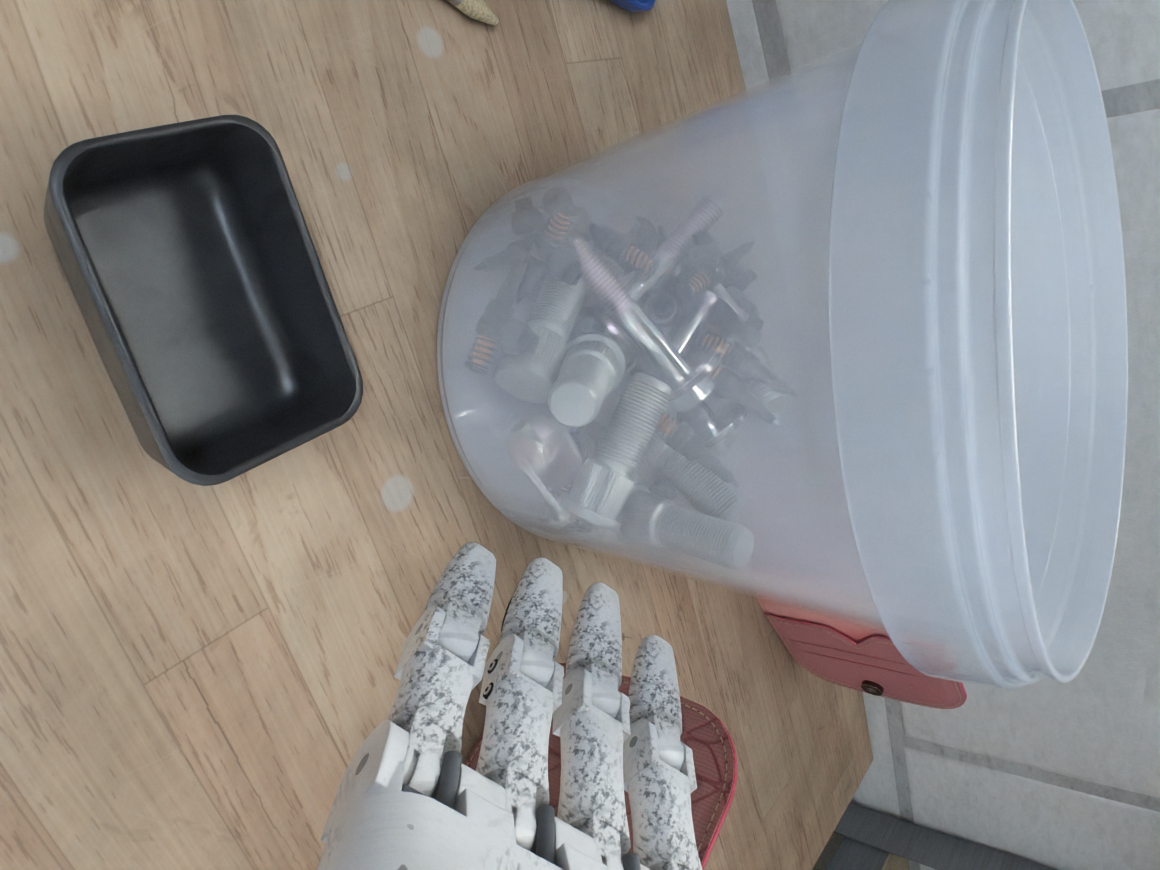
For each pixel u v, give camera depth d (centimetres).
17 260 17.9
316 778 24.2
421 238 27.2
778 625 45.7
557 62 32.2
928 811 58.8
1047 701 47.8
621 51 35.4
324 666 24.5
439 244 27.8
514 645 16.1
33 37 17.9
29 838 18.0
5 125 17.5
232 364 21.9
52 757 18.5
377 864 9.2
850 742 56.1
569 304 29.3
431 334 27.6
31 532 18.3
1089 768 47.5
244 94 22.2
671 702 18.5
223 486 22.0
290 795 23.5
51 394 18.6
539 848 11.8
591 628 18.9
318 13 23.9
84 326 19.2
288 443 20.0
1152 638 41.5
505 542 30.4
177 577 21.0
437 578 27.9
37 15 17.9
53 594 18.6
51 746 18.5
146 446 19.1
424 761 11.8
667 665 19.7
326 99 24.3
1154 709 43.0
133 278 19.8
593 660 17.9
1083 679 45.4
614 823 13.7
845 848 60.0
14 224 17.8
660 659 19.7
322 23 24.0
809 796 51.1
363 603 25.6
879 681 44.5
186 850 21.0
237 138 19.5
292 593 23.7
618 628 19.5
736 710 43.6
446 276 28.1
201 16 21.1
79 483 19.1
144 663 20.3
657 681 18.9
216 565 21.9
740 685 43.9
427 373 27.5
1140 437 37.9
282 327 22.6
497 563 30.1
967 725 52.8
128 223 19.7
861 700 57.4
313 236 24.1
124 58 19.6
